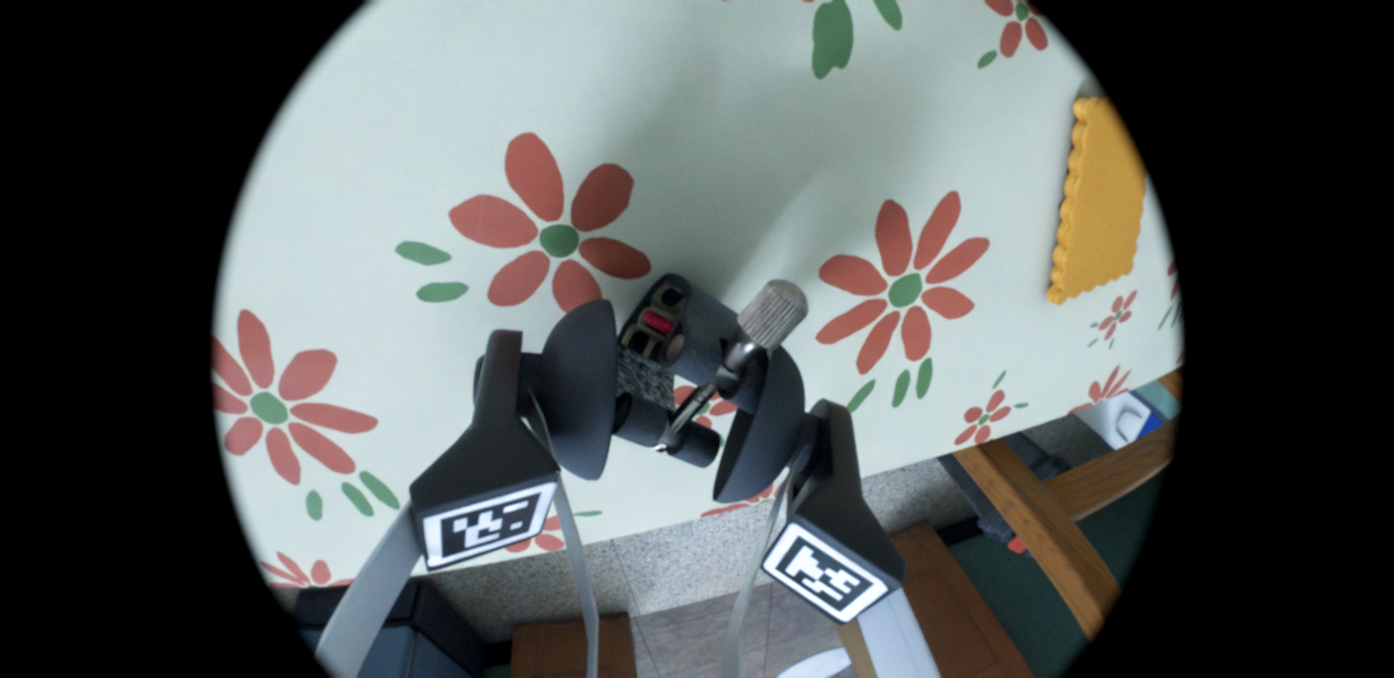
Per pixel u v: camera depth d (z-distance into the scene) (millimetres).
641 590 1601
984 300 144
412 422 120
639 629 1783
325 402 110
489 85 81
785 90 94
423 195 89
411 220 91
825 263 122
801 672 2613
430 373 113
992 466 330
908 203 117
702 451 92
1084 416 1123
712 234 110
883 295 133
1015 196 123
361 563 148
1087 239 131
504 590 1425
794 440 87
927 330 145
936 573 1616
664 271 112
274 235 84
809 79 94
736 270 117
